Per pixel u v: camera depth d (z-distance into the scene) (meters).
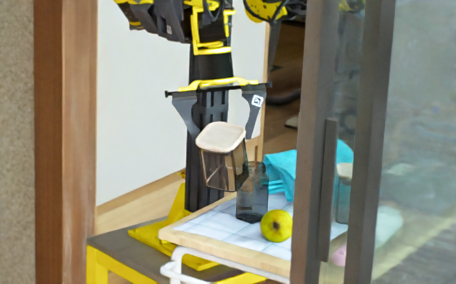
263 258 2.050
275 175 2.388
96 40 3.202
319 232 1.640
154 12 2.128
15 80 3.205
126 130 3.395
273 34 5.025
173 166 3.629
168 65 3.499
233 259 2.074
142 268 2.546
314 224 1.628
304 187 1.603
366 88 1.618
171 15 2.082
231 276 2.555
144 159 3.497
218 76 2.044
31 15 3.119
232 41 3.757
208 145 2.040
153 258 2.593
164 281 2.496
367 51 1.603
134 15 2.201
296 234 1.628
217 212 2.237
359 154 1.648
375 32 1.590
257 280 2.615
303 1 2.581
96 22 3.158
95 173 3.319
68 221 3.233
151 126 3.492
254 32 3.854
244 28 3.800
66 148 3.162
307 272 1.640
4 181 3.318
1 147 3.293
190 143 2.607
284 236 2.087
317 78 1.552
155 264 2.564
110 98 3.304
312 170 1.591
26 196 3.286
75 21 3.086
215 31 1.971
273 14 2.590
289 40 6.565
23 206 3.301
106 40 3.237
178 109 2.067
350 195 1.671
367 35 1.598
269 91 5.597
